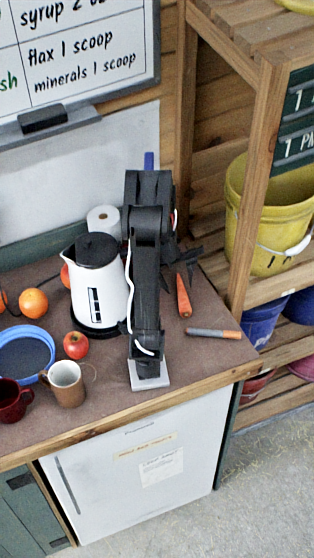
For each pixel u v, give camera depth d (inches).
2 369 50.60
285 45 35.23
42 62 42.45
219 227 60.97
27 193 51.49
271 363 68.39
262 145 38.83
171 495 72.11
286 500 78.50
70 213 55.17
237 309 54.52
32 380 48.96
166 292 53.98
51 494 62.90
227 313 51.86
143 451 56.85
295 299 67.71
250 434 84.62
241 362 48.74
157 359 45.56
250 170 41.13
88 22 41.43
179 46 44.95
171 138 52.74
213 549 75.72
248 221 44.63
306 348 69.10
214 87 50.17
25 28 40.18
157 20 43.03
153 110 49.54
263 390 83.53
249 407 87.00
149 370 46.52
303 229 52.26
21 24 39.88
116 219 52.55
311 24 36.23
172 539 76.98
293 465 81.25
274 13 37.63
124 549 76.85
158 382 47.68
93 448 51.83
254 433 84.65
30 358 50.88
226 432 63.61
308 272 56.24
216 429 59.39
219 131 54.21
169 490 70.16
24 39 40.73
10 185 50.17
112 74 45.21
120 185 54.72
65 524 68.33
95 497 62.42
